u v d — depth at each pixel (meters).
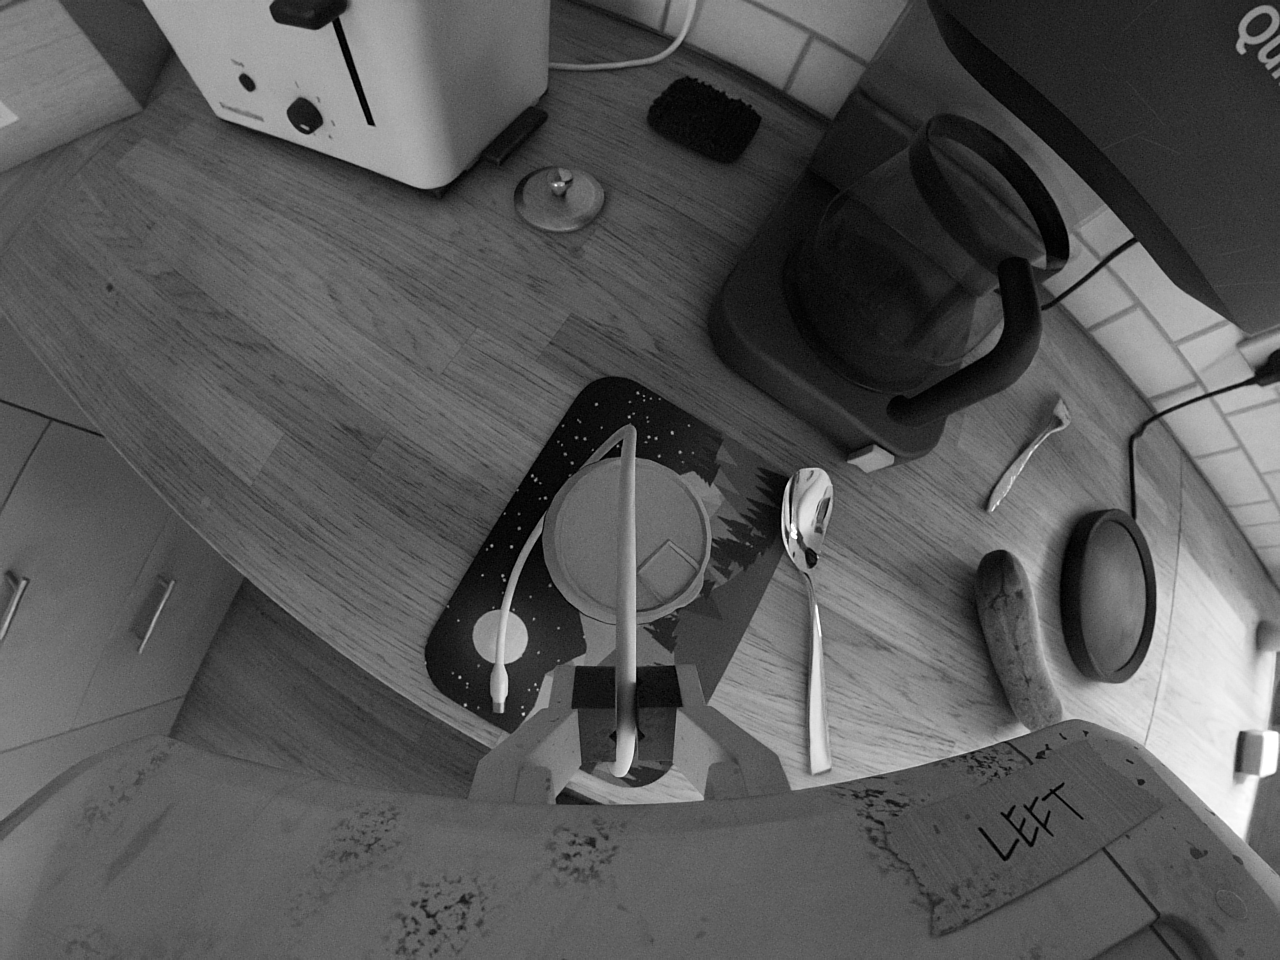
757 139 0.374
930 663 0.291
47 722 0.400
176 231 0.254
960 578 0.311
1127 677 0.303
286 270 0.267
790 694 0.268
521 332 0.289
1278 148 0.051
